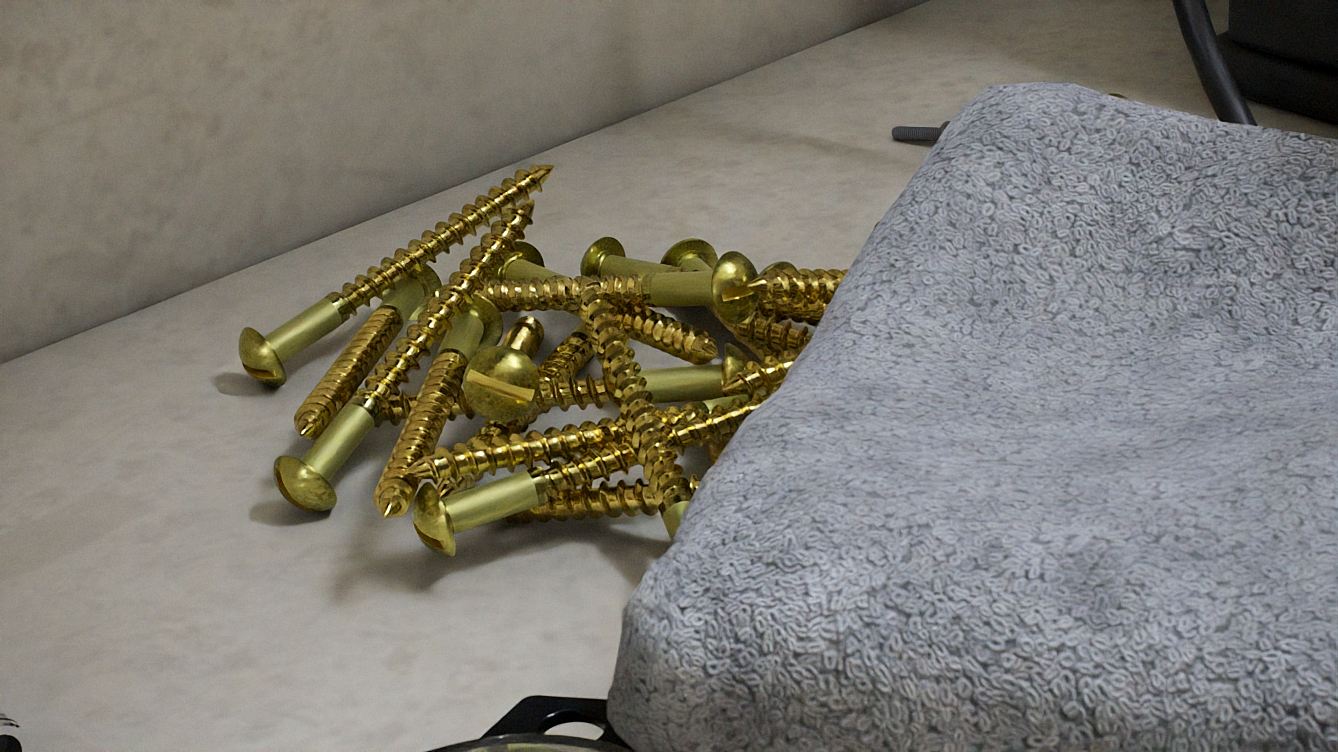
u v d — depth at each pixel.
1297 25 0.573
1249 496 0.308
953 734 0.295
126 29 0.521
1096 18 0.645
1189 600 0.291
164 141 0.535
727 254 0.467
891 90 0.614
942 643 0.295
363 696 0.411
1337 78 0.572
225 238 0.552
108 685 0.418
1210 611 0.290
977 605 0.296
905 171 0.572
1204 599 0.291
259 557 0.450
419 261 0.515
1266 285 0.376
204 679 0.418
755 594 0.306
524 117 0.594
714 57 0.627
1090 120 0.390
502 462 0.438
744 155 0.587
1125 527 0.305
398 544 0.450
